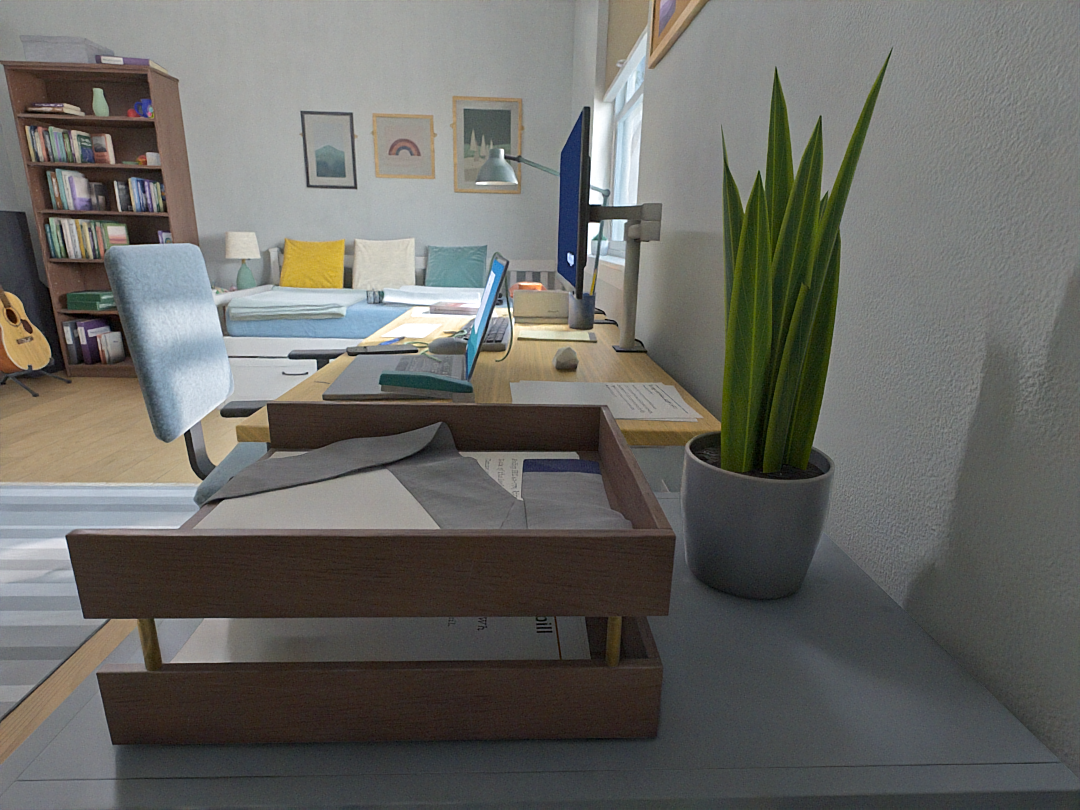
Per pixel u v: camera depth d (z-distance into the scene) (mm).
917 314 504
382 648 409
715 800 321
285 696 334
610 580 321
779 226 474
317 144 3915
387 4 3715
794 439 512
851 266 604
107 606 313
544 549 314
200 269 1437
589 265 2731
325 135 3902
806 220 422
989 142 428
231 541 306
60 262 3876
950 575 462
